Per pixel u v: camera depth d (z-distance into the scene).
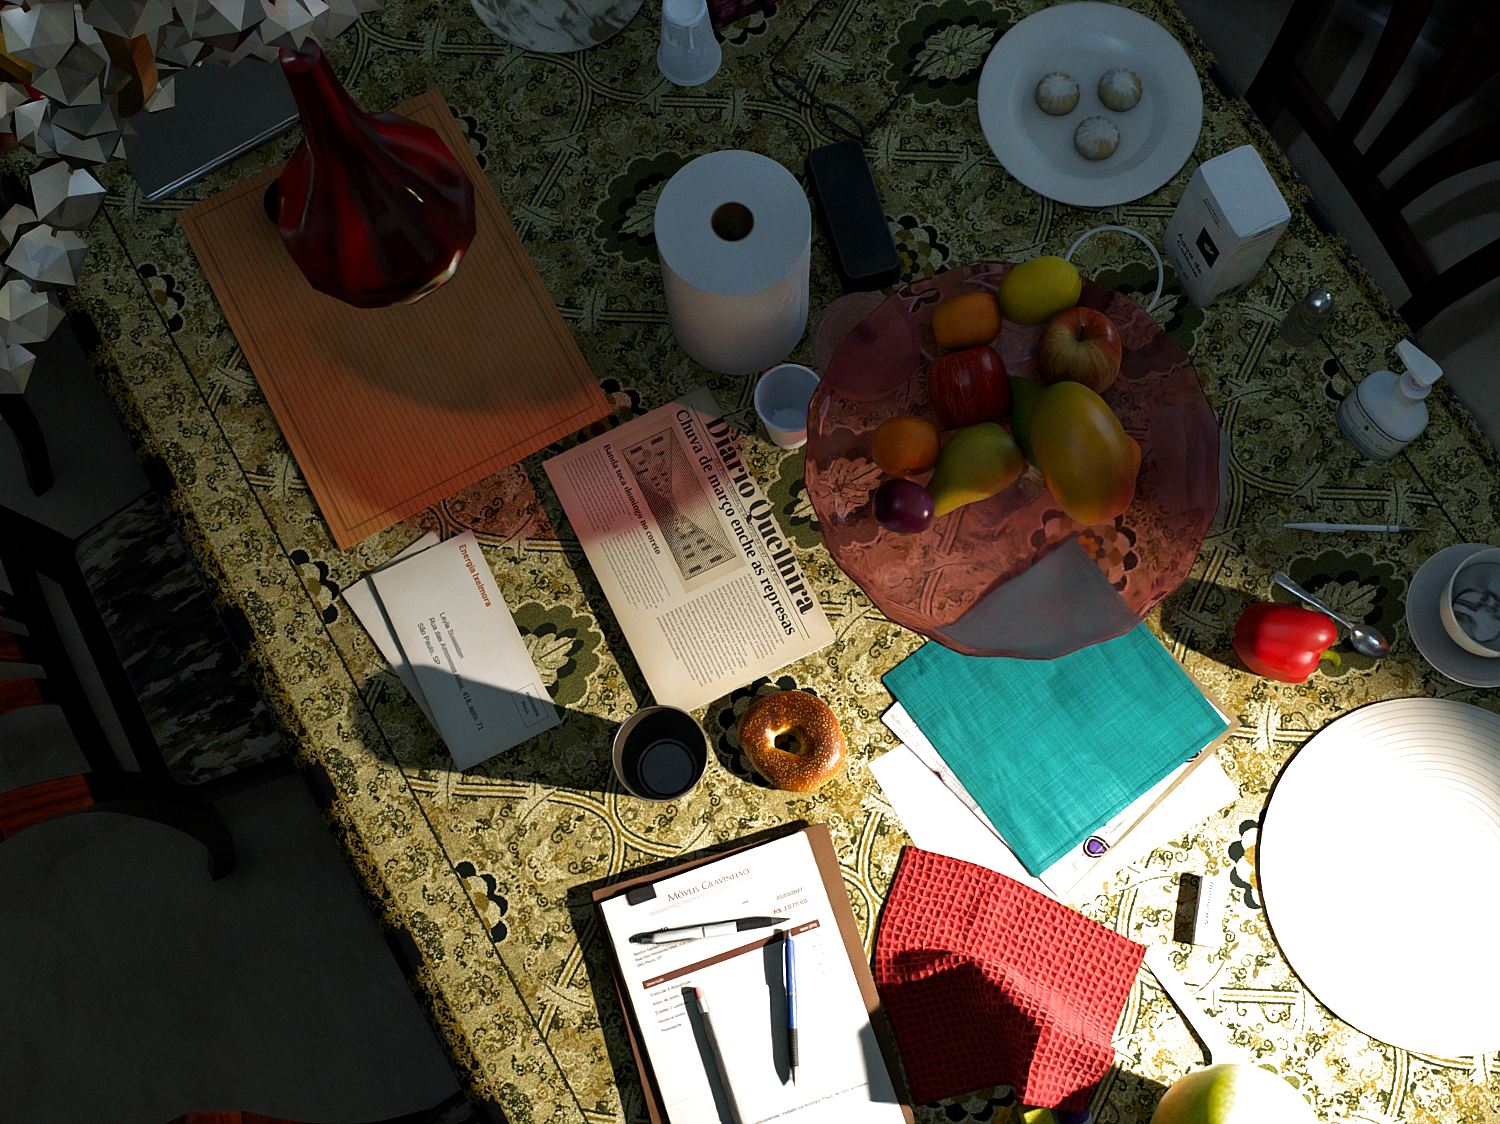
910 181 1.804
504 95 1.832
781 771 1.632
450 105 1.830
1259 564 1.702
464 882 1.636
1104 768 1.652
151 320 1.774
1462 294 1.913
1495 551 1.624
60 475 2.537
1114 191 1.777
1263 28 2.691
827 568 1.706
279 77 1.817
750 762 1.661
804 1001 1.590
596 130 1.821
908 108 1.824
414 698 1.676
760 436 1.739
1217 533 1.710
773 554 1.697
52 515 2.522
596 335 1.766
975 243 1.786
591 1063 1.596
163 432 1.741
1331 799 1.643
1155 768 1.651
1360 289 1.764
